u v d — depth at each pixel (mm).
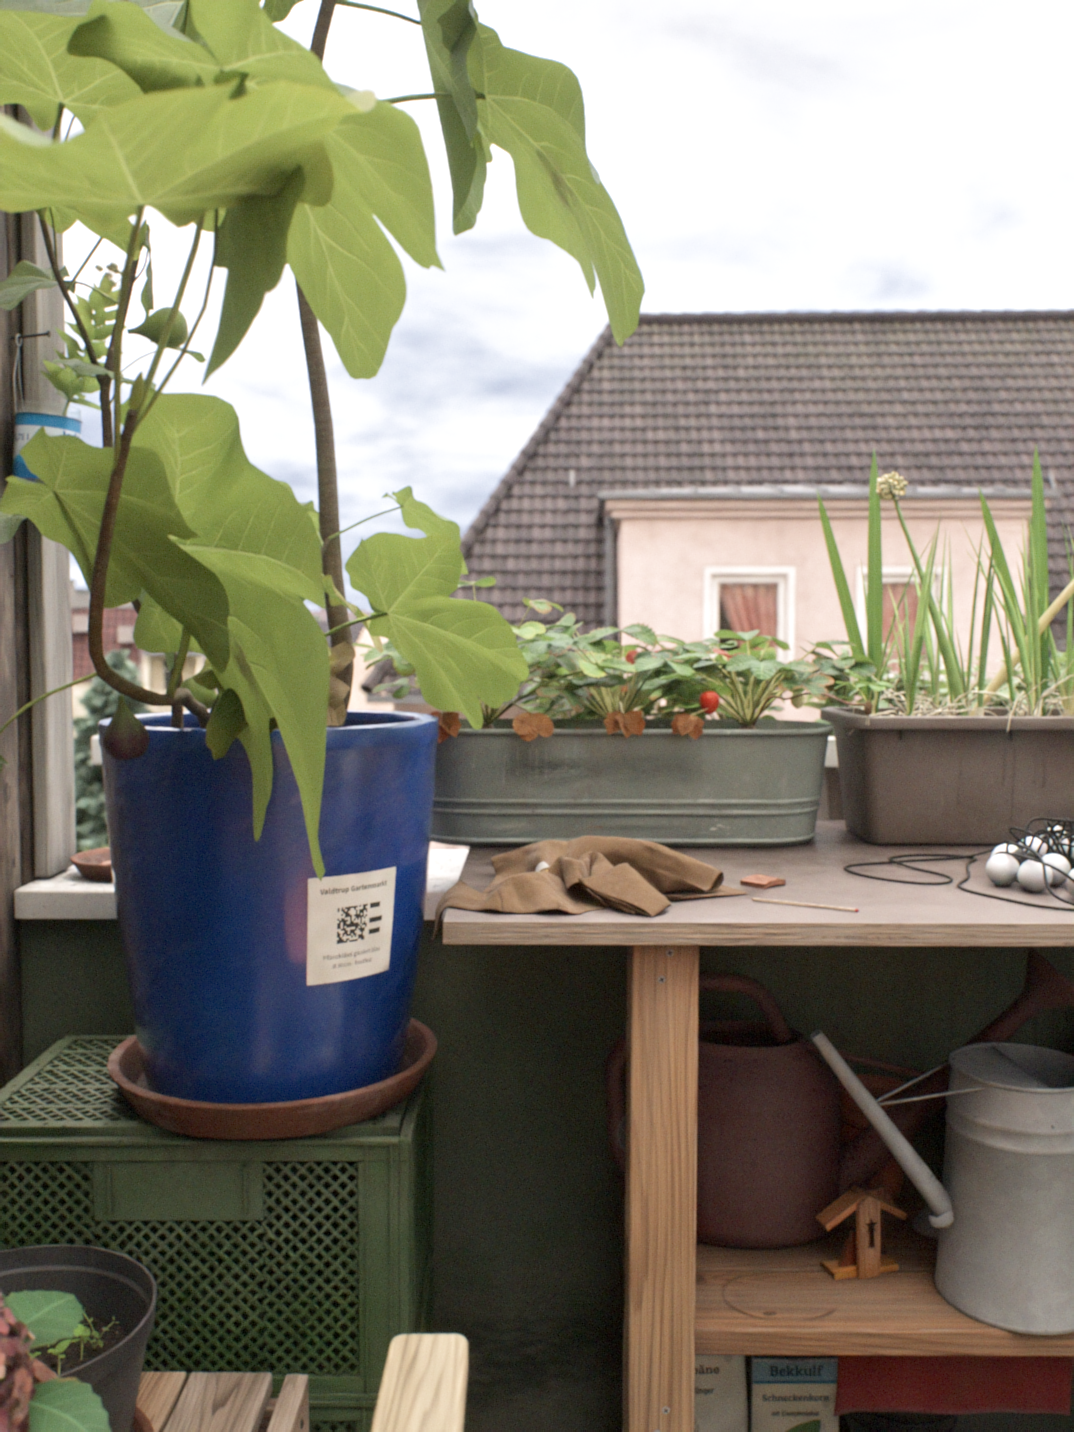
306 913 1183
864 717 1440
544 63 1102
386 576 1136
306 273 799
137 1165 1223
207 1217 1226
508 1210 1549
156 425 898
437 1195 1548
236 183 614
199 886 1171
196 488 924
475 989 1532
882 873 1303
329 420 1323
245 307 663
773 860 1378
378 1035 1259
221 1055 1197
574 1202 1548
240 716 1062
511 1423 1565
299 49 620
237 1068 1199
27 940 1530
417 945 1311
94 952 1531
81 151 514
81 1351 1020
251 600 925
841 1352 1195
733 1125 1339
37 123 827
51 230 1561
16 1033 1513
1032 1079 1215
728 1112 1340
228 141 559
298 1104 1181
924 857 1399
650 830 1454
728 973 1405
